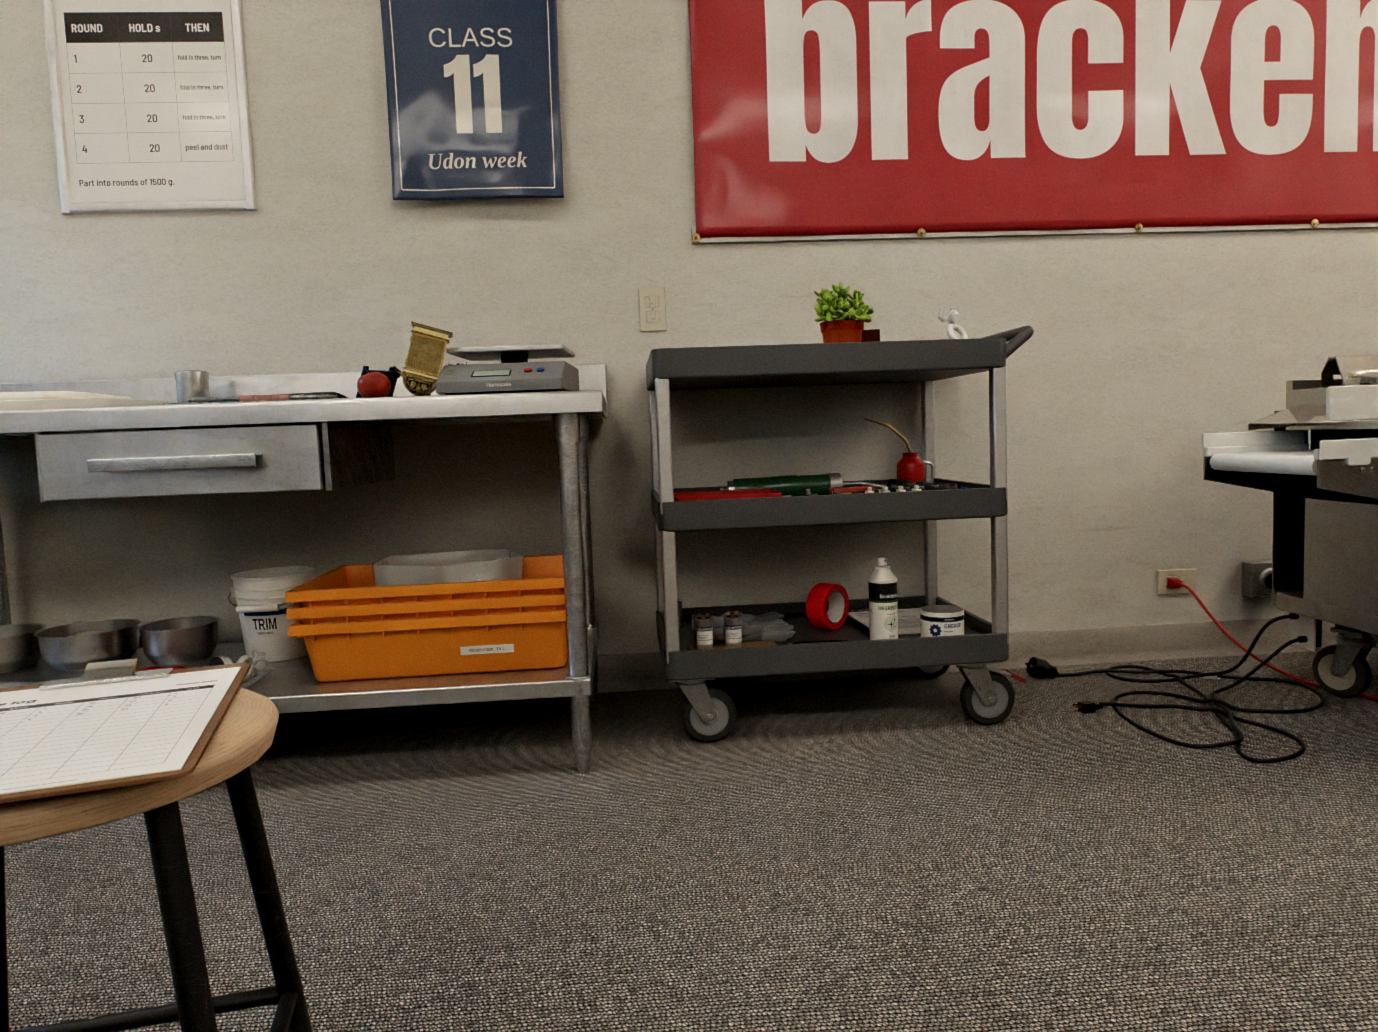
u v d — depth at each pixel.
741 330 2.441
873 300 2.462
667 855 1.501
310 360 2.365
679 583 2.482
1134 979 1.122
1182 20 2.452
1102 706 2.150
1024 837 1.517
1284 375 2.564
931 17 2.402
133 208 2.293
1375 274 2.561
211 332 2.341
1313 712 2.090
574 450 1.829
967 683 2.077
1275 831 1.504
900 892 1.353
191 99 2.290
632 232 2.400
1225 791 1.671
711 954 1.211
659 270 2.413
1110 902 1.303
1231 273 2.530
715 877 1.421
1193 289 2.525
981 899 1.325
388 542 2.416
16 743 0.652
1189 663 2.543
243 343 2.349
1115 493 2.554
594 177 2.382
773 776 1.828
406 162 2.312
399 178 2.311
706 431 2.456
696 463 2.460
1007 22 2.418
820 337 2.459
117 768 0.592
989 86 2.428
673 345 2.431
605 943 1.247
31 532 2.347
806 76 2.390
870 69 2.401
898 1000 1.099
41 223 2.291
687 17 2.368
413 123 2.309
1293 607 2.122
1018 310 2.493
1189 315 2.530
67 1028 0.817
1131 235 2.500
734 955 1.207
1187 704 2.183
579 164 2.377
